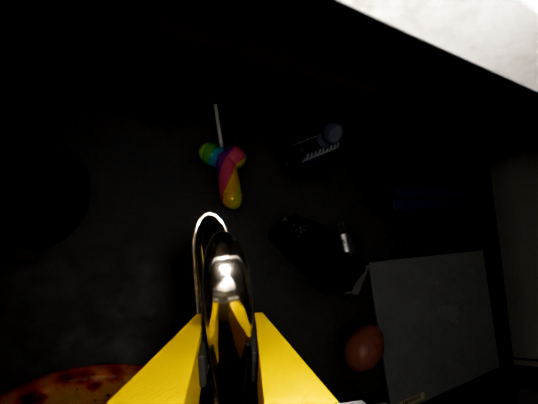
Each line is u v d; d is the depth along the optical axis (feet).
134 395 0.296
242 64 1.416
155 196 1.366
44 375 1.154
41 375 1.150
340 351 1.810
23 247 1.147
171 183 1.402
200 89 1.458
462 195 2.354
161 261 1.363
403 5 0.217
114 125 1.307
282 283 1.650
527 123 2.326
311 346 1.716
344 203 1.885
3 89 0.823
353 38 1.348
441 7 0.223
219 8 1.149
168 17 1.165
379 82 1.655
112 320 1.262
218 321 0.376
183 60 1.286
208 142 1.495
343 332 1.829
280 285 1.643
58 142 1.215
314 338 1.729
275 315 1.619
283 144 1.698
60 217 1.179
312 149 1.560
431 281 2.199
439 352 2.199
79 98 1.256
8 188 1.121
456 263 2.349
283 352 0.399
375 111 1.816
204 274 0.362
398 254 2.087
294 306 1.678
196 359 0.376
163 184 1.385
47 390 1.108
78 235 1.224
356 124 1.931
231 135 1.554
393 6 0.217
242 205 1.563
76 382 1.145
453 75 1.674
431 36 0.247
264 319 0.482
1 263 1.118
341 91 1.689
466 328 2.366
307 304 1.719
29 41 1.157
